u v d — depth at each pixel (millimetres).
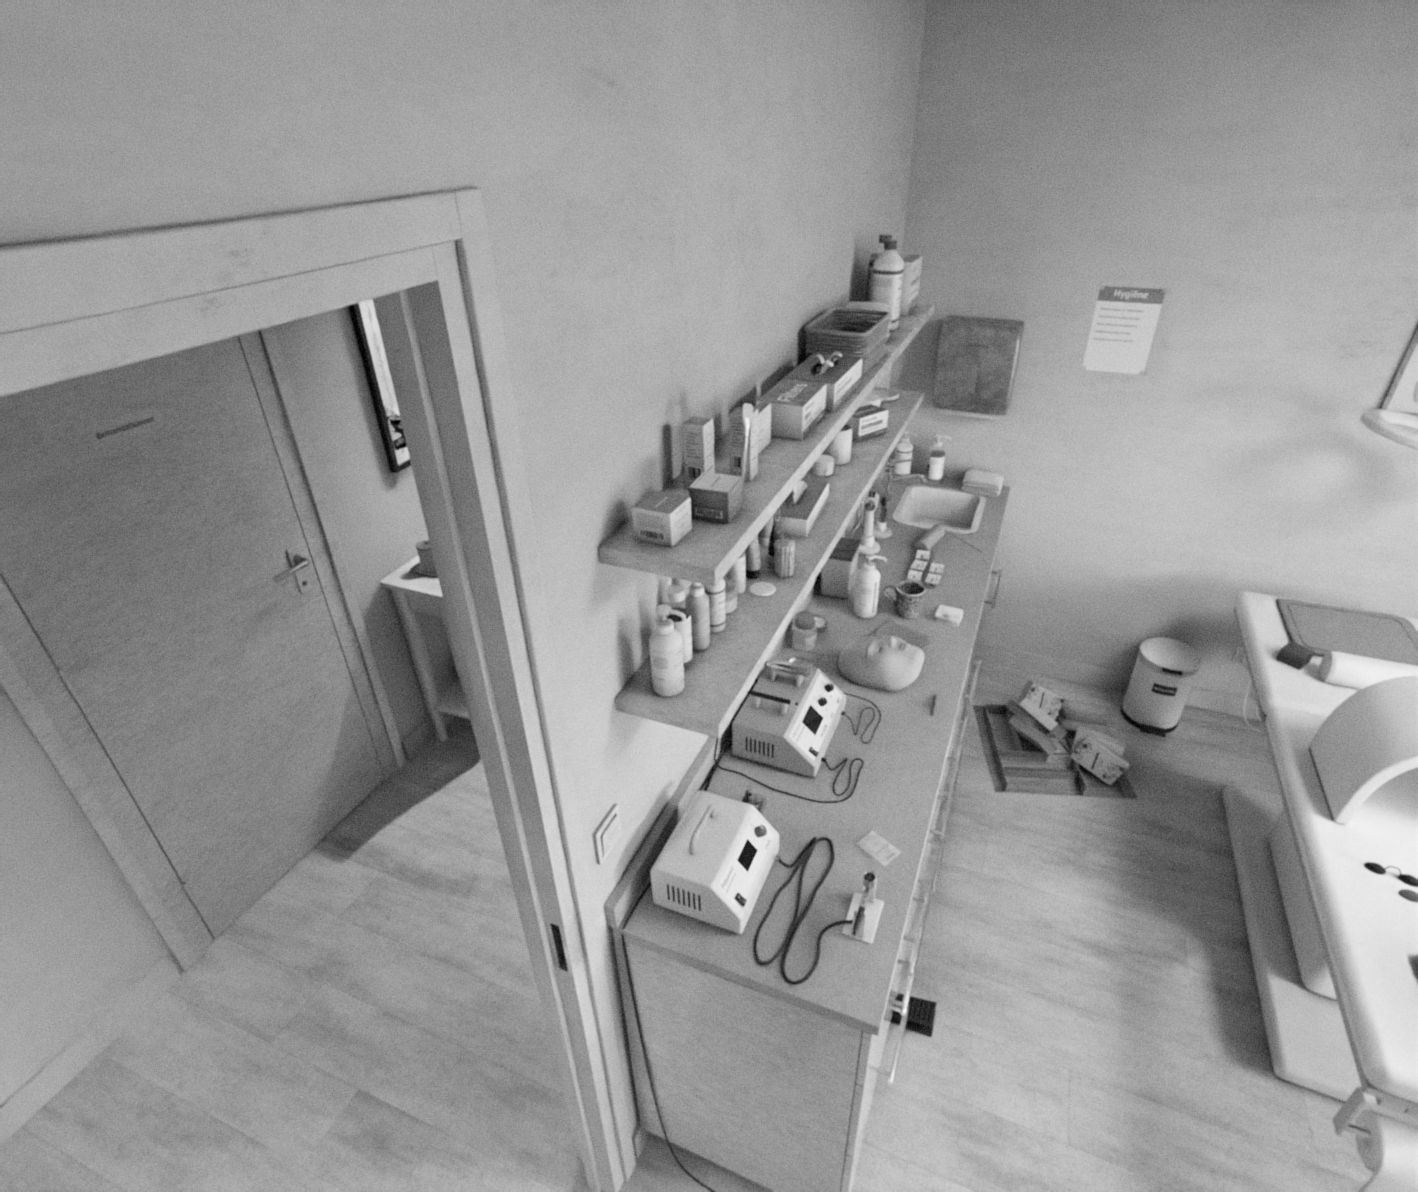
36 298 487
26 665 1887
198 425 2157
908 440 3253
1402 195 2383
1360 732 1990
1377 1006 1583
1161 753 3180
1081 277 2797
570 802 1272
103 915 2174
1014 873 2696
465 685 1187
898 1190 1915
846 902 1570
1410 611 2924
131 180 533
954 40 2605
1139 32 2424
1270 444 2828
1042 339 2944
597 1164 1857
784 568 1706
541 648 1104
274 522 2434
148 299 544
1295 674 2486
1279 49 2330
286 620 2542
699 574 1169
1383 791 2065
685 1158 1979
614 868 1521
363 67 681
